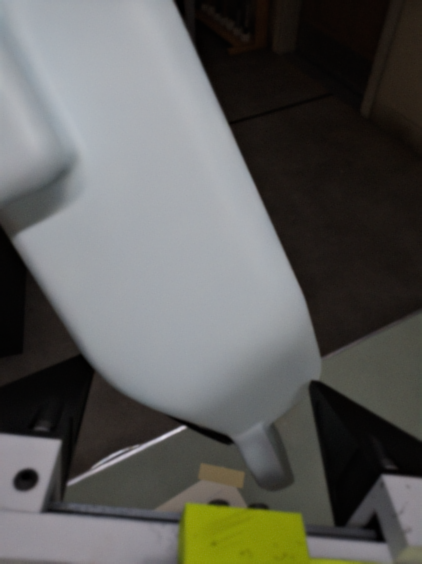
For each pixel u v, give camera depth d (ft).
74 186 0.441
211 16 10.738
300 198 6.639
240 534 0.320
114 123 0.425
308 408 1.936
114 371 0.496
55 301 0.477
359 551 0.396
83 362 0.565
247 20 9.505
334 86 8.793
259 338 0.489
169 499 1.707
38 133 0.354
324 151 7.406
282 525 0.331
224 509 0.333
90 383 0.576
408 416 1.907
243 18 10.562
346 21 8.199
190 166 0.437
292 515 0.339
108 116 0.424
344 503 0.499
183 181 0.440
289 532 0.328
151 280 0.467
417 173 6.994
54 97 0.417
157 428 4.410
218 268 0.464
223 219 0.450
